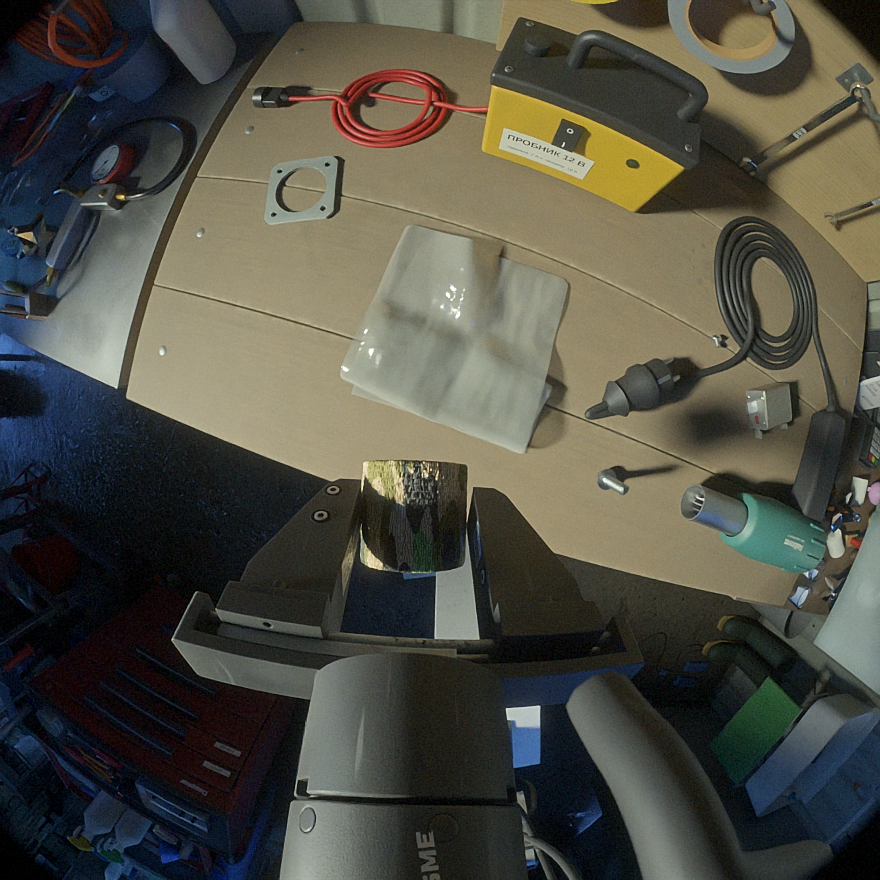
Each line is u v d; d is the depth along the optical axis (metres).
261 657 0.089
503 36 0.259
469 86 0.295
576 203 0.313
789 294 0.314
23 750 1.307
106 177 0.303
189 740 0.656
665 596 1.302
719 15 0.121
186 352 0.339
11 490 1.101
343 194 0.317
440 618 0.605
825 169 0.201
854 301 0.306
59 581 1.054
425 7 0.246
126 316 0.354
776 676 1.002
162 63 0.274
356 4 0.252
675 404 0.337
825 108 0.134
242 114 0.301
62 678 0.577
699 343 0.328
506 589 0.122
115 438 1.262
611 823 1.056
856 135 0.130
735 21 0.117
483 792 0.056
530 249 0.322
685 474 0.346
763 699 0.797
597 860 1.258
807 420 0.334
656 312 0.325
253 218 0.320
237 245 0.324
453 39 0.284
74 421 1.257
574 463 0.347
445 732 0.066
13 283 0.331
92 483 1.294
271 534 1.293
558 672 0.093
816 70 0.105
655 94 0.185
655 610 1.311
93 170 0.301
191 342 0.338
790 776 0.526
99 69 0.227
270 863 1.702
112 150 0.298
